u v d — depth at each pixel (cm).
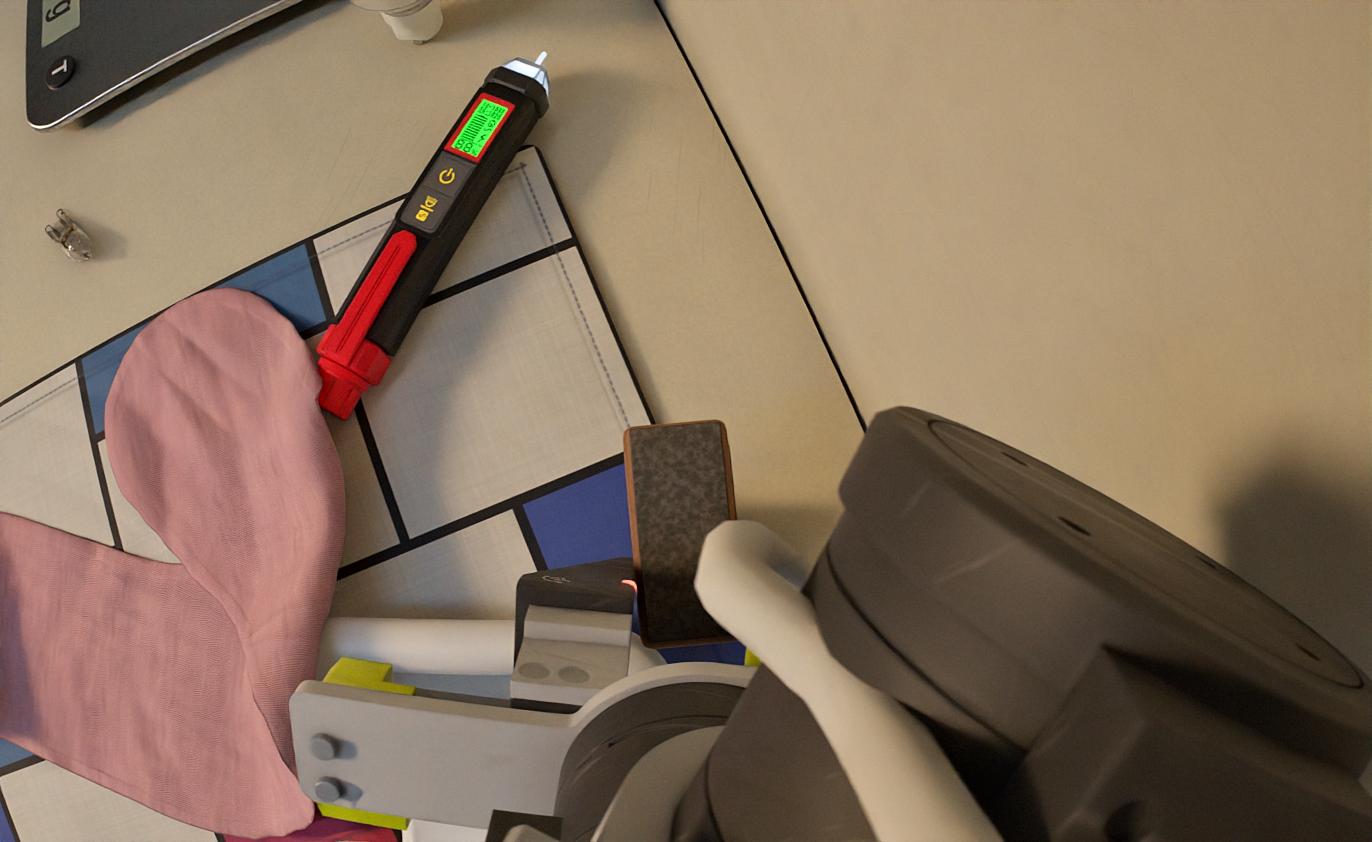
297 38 35.2
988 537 5.8
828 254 29.0
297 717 16.7
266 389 31.5
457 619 30.7
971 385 22.1
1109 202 13.5
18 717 29.0
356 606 30.7
